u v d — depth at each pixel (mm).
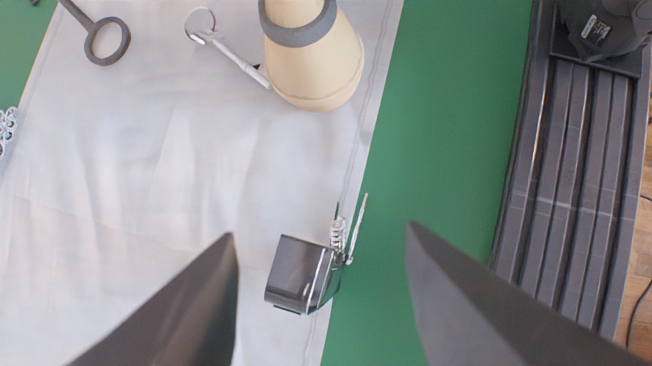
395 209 350
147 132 385
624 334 1098
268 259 355
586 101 320
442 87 361
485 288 69
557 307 300
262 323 347
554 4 326
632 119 310
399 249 345
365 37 375
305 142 366
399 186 353
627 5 229
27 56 418
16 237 386
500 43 361
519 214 309
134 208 375
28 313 373
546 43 326
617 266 294
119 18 397
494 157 347
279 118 372
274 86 329
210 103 382
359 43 320
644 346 1085
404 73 367
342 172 359
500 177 344
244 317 350
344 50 294
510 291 67
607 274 299
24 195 391
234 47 388
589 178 306
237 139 374
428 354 85
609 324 289
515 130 339
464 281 71
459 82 360
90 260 373
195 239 364
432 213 346
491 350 60
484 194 344
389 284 342
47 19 422
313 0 248
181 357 64
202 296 72
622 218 299
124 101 393
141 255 368
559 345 54
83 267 373
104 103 395
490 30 364
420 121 359
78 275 372
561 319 59
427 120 358
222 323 81
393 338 335
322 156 363
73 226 380
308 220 356
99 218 378
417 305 89
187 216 368
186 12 400
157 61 395
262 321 348
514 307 63
